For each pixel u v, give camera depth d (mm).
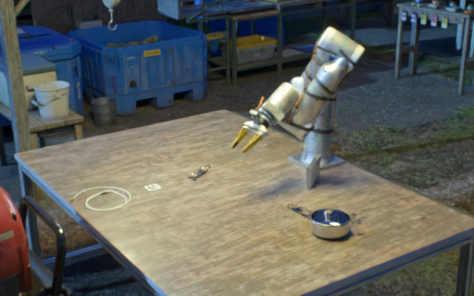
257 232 2807
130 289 4056
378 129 6551
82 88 7527
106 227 2874
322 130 3375
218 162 3519
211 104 7428
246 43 8541
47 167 3500
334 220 2860
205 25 8264
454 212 2946
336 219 2855
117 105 7059
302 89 3263
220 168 3444
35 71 5321
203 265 2573
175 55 7183
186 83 7366
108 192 3189
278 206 3028
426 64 8801
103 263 4340
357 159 5866
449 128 6555
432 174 5539
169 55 7143
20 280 2551
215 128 4008
